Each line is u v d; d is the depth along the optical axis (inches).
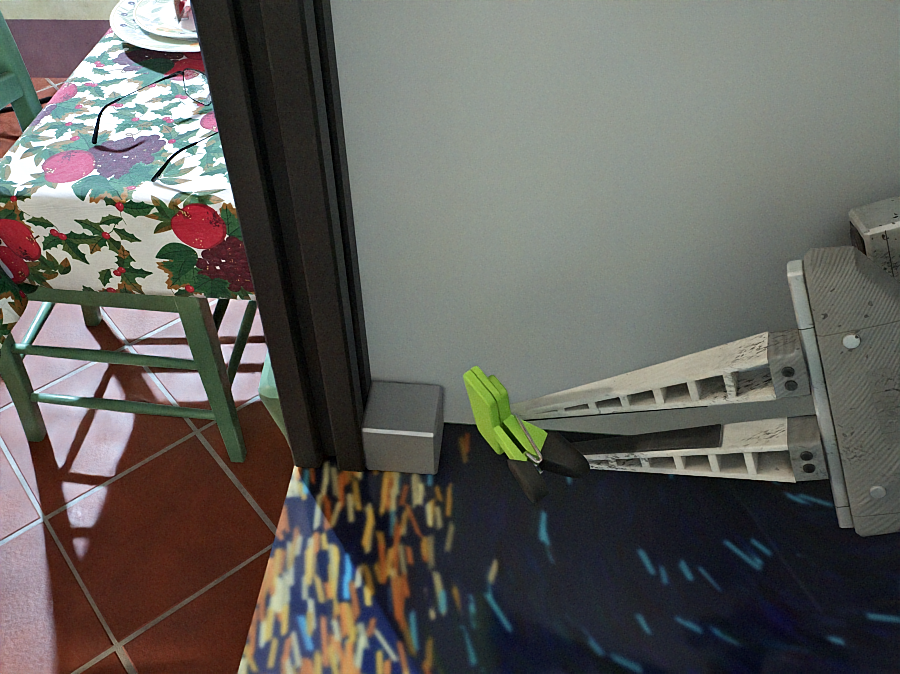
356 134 14.32
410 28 12.89
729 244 15.09
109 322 73.15
